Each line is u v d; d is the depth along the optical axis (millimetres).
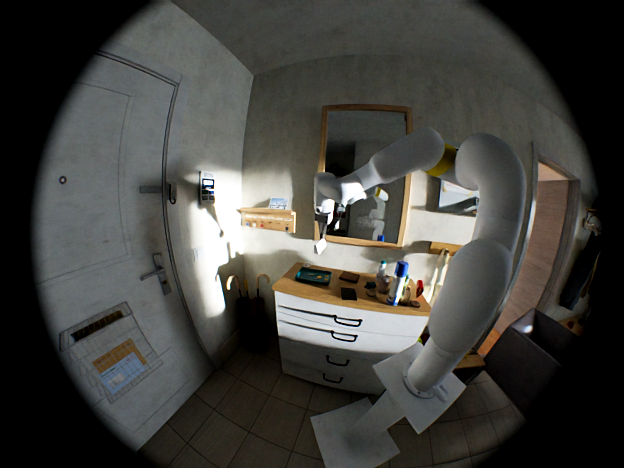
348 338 667
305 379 859
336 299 649
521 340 345
